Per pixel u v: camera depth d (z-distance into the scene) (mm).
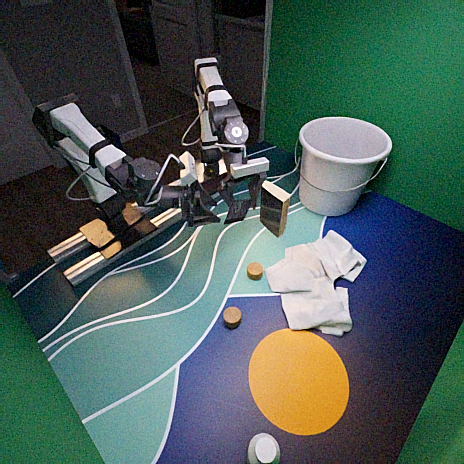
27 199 2297
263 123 1387
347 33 926
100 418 638
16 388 467
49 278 895
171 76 3716
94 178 751
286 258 937
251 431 619
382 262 926
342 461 583
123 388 679
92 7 2145
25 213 2184
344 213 1062
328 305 783
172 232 1026
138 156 2715
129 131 2883
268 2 1032
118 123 2762
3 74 1996
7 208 2225
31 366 594
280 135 1363
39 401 511
